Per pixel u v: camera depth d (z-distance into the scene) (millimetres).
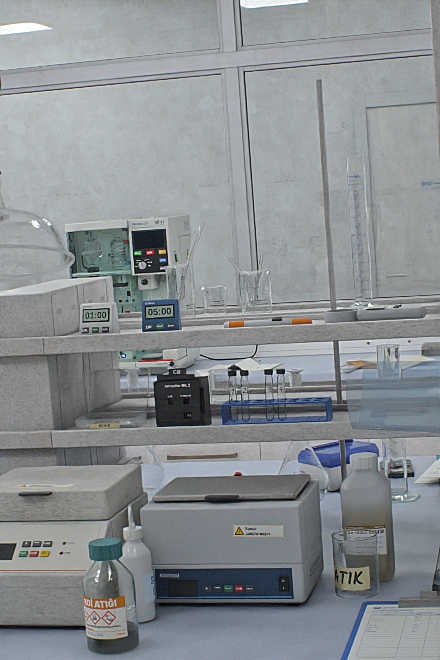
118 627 2235
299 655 2173
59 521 2473
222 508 2434
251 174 6420
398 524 2968
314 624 2324
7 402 2821
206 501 2482
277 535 2415
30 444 2798
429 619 2293
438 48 2702
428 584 2507
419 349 6007
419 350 6006
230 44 6351
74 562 2389
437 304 3003
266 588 2430
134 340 2723
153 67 6446
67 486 2497
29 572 2393
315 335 2638
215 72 6390
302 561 2413
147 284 5810
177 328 2752
